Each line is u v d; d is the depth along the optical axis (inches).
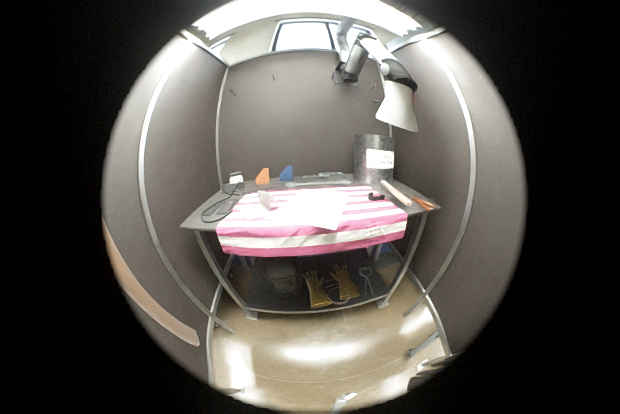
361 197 23.28
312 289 33.15
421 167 26.71
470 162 10.28
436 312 11.76
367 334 22.74
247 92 29.27
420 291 22.03
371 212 18.32
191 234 21.24
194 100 16.00
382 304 32.07
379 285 33.04
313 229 16.00
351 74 25.26
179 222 17.53
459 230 14.02
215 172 34.29
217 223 16.46
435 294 16.15
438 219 21.62
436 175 21.74
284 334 24.95
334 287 35.01
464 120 7.92
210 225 15.85
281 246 16.15
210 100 23.31
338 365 12.39
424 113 20.04
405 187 27.94
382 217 16.77
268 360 13.07
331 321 29.95
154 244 7.94
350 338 22.70
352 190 26.59
